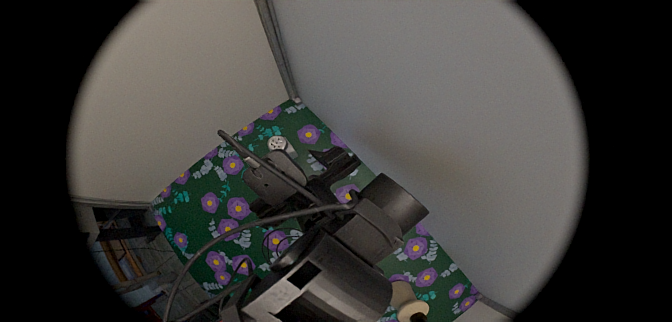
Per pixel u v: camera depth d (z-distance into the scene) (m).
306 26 0.193
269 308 0.066
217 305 0.301
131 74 0.153
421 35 0.099
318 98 0.371
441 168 0.198
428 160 0.211
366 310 0.074
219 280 0.370
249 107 0.421
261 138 0.469
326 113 0.403
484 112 0.103
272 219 0.136
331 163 0.235
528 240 0.116
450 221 0.264
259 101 0.426
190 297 0.956
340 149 0.243
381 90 0.189
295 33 0.227
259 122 0.481
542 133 0.068
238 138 0.470
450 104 0.127
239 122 0.445
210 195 0.430
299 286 0.081
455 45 0.085
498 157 0.115
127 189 0.306
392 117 0.212
